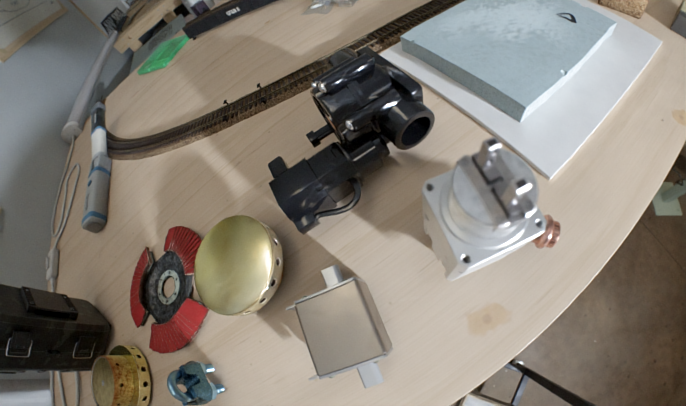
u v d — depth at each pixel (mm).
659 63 169
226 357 176
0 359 100
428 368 141
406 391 138
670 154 138
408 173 200
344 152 175
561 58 178
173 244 224
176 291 210
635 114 161
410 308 160
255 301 155
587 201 151
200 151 286
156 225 259
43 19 535
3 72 342
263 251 167
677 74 158
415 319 156
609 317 808
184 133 299
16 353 114
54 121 488
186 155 292
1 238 251
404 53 253
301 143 243
